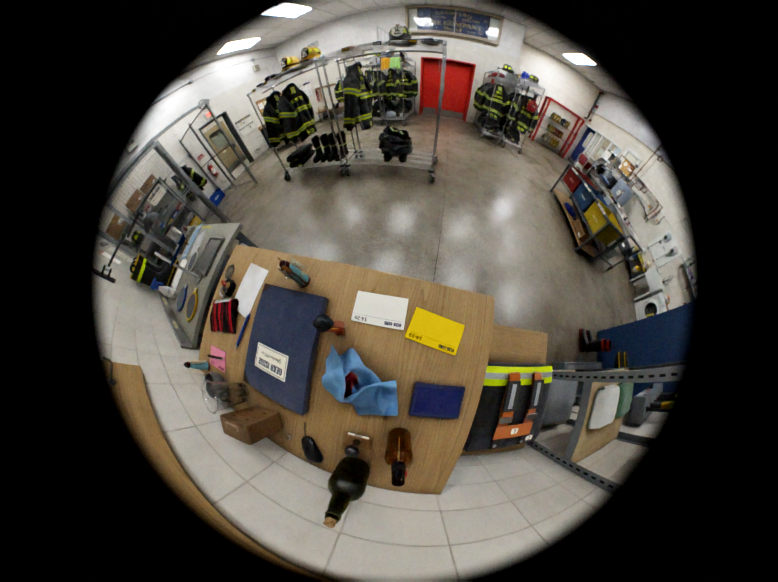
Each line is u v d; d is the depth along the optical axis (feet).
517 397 1.168
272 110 3.145
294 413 0.972
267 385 0.985
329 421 0.965
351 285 1.362
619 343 2.090
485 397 1.295
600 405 0.565
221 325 1.220
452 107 10.269
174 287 1.671
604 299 3.958
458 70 5.886
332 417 0.980
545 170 7.858
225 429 0.497
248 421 0.627
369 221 5.515
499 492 0.522
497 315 4.209
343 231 5.412
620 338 2.100
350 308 1.293
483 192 6.081
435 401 0.980
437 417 0.930
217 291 1.411
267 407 0.968
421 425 0.949
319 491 0.511
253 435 0.570
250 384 0.973
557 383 1.716
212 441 0.375
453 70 6.040
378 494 0.632
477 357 1.116
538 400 1.111
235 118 5.290
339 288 1.356
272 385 0.989
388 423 0.966
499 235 5.197
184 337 1.218
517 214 5.630
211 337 1.188
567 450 0.583
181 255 2.066
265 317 1.202
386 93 7.463
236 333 1.218
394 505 0.521
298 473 0.616
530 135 11.307
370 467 0.802
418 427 0.944
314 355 1.140
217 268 1.764
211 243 1.947
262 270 1.464
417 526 0.307
